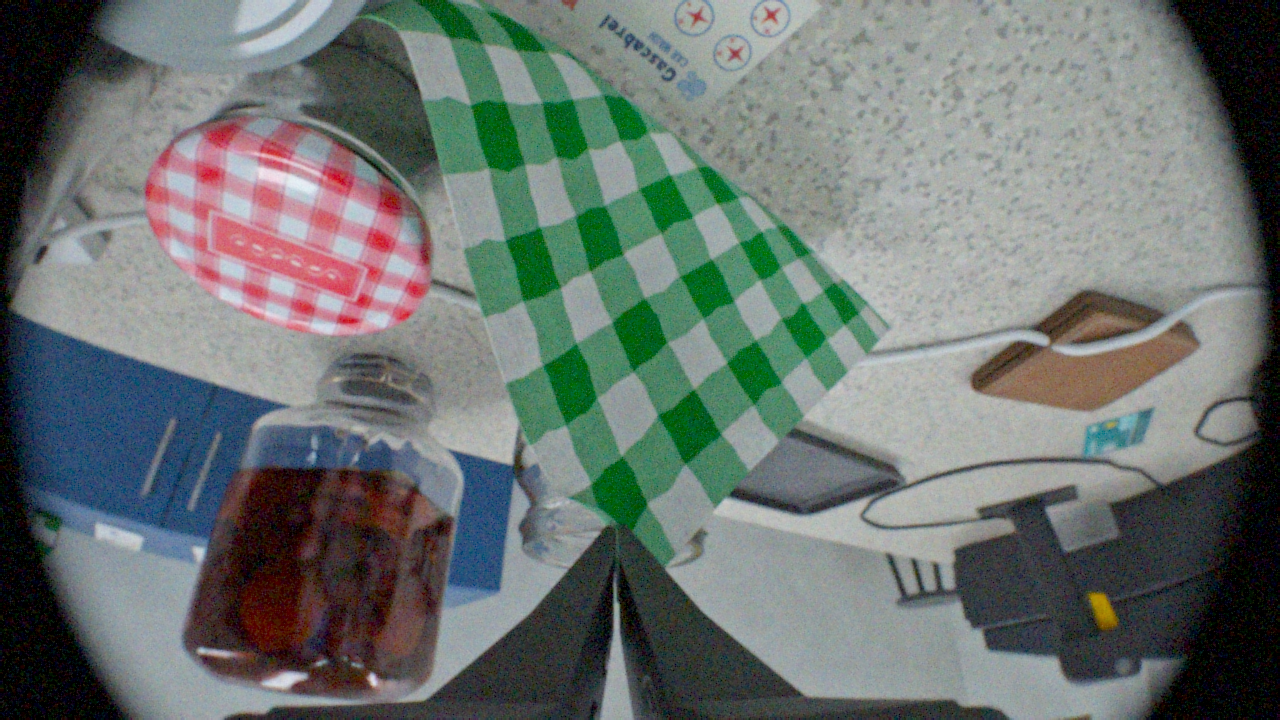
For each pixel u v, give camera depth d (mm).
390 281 166
